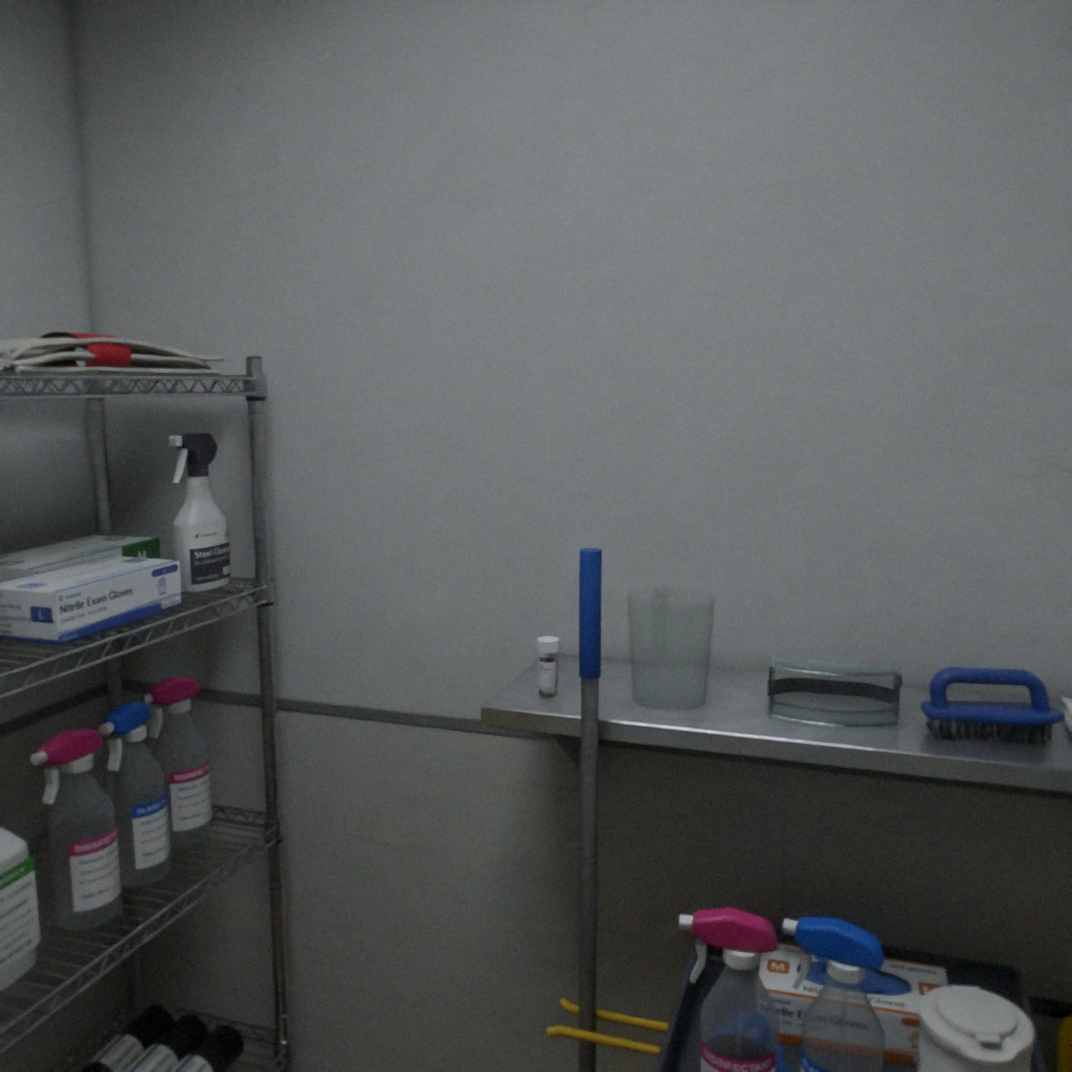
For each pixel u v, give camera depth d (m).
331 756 1.738
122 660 1.854
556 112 1.457
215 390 1.707
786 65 1.351
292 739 1.759
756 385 1.424
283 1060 1.752
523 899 1.660
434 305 1.560
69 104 1.695
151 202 1.694
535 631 1.585
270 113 1.601
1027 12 1.254
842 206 1.354
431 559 1.624
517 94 1.472
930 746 1.175
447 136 1.514
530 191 1.486
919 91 1.305
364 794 1.728
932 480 1.368
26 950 1.260
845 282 1.367
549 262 1.493
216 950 1.881
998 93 1.277
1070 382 1.298
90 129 1.711
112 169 1.709
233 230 1.652
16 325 1.611
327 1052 1.833
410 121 1.529
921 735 1.212
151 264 1.712
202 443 1.566
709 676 1.455
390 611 1.662
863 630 1.425
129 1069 1.608
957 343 1.334
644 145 1.425
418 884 1.720
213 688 1.798
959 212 1.311
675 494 1.483
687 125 1.402
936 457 1.362
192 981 1.911
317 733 1.741
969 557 1.367
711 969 1.443
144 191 1.695
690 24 1.382
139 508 1.793
